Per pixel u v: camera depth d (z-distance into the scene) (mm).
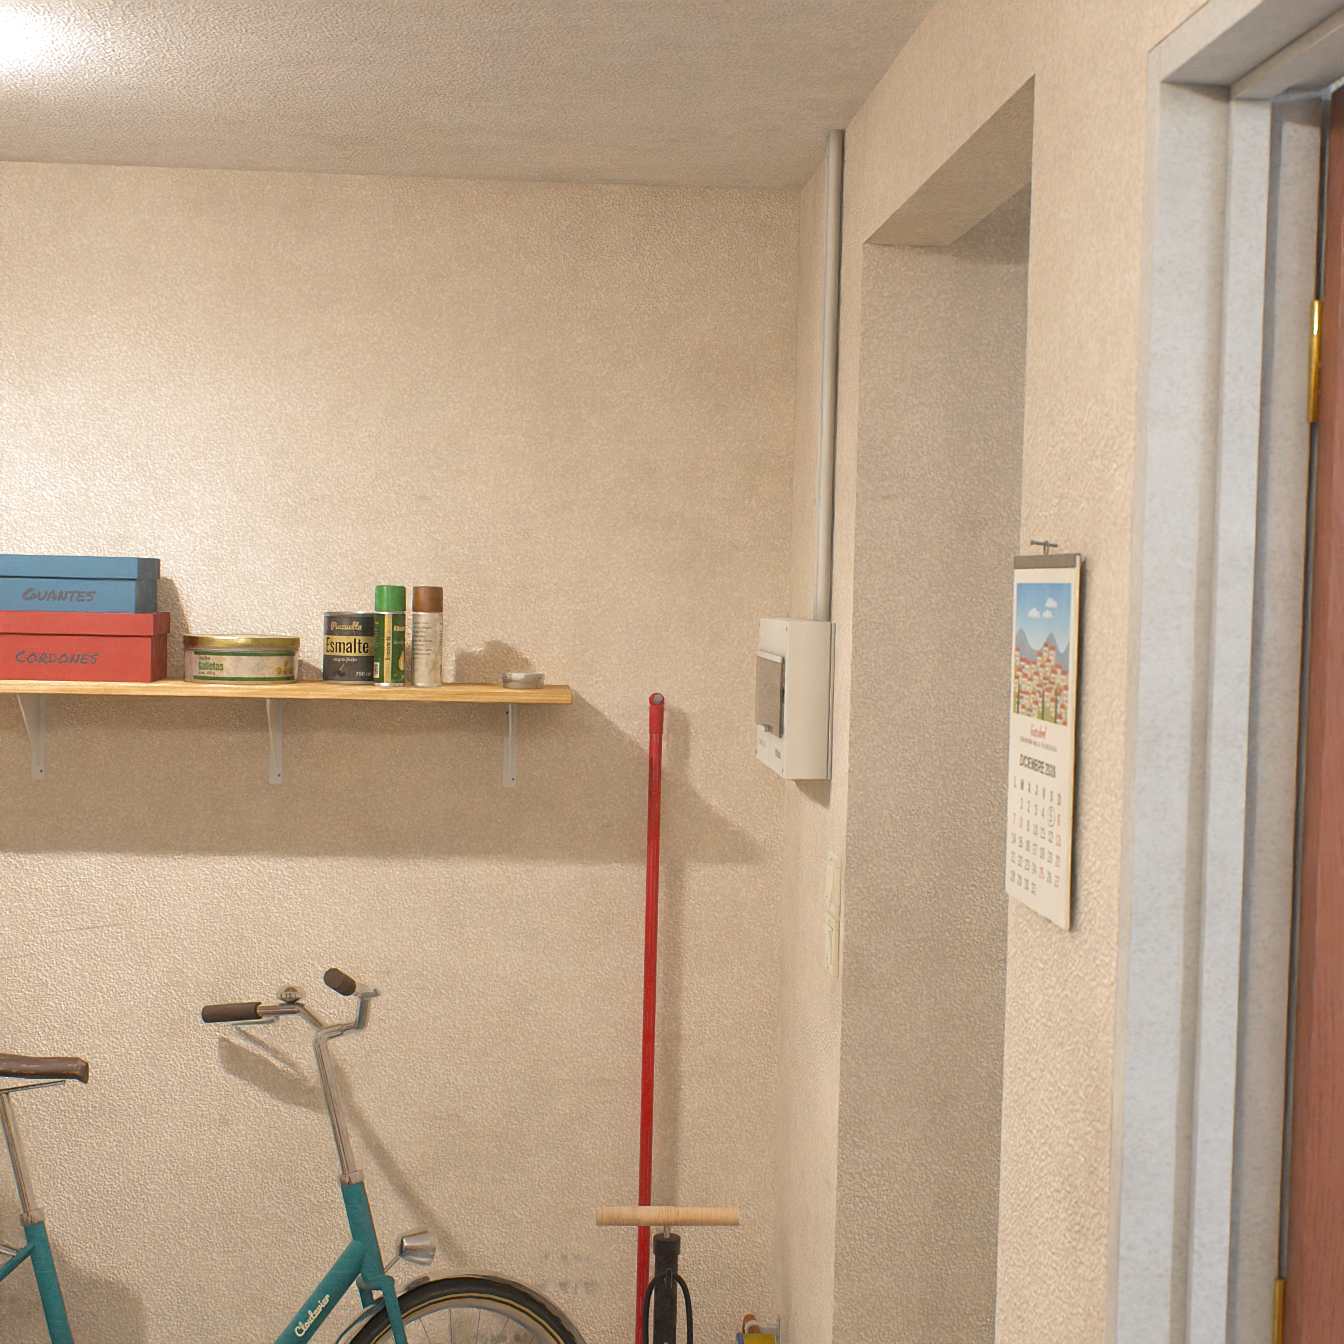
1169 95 1523
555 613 3526
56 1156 3508
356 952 3529
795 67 2684
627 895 3558
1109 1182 1590
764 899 3575
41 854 3483
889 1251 2923
